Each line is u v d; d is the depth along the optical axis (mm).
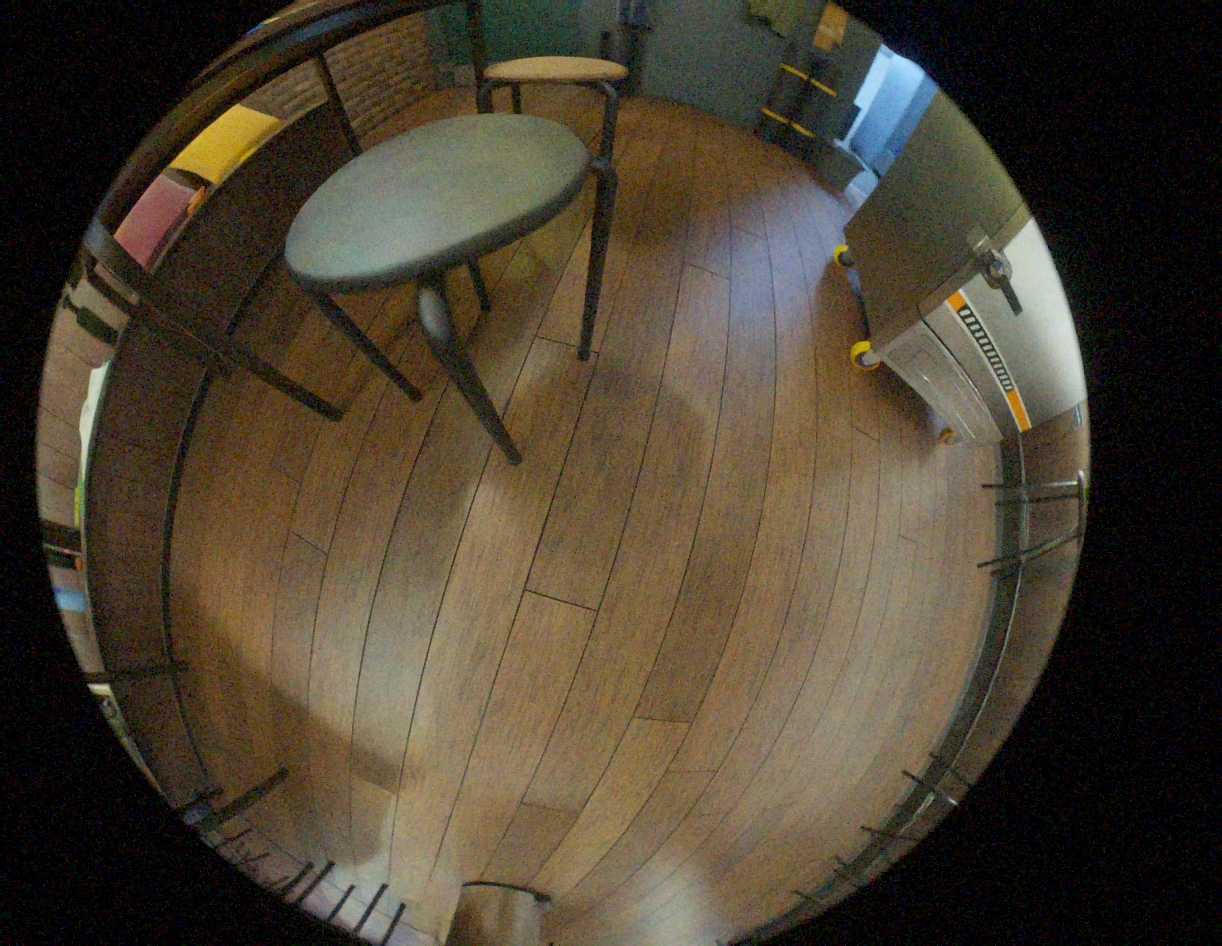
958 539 542
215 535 536
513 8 496
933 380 448
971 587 487
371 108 878
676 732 474
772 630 521
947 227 195
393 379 511
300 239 175
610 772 452
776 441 609
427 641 516
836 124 664
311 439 599
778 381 641
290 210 652
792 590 539
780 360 654
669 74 887
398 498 576
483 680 502
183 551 513
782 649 510
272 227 620
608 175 241
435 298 182
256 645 479
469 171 185
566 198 183
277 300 700
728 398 628
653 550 561
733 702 486
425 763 445
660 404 622
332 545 551
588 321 506
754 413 622
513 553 558
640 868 342
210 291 498
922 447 616
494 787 437
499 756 460
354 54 434
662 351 649
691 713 484
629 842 383
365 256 164
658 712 487
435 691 492
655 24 529
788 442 609
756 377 641
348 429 605
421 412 614
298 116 395
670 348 651
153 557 406
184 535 525
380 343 650
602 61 330
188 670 403
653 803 423
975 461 611
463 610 533
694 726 476
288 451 593
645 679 505
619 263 703
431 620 526
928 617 489
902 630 491
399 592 536
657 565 555
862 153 1268
